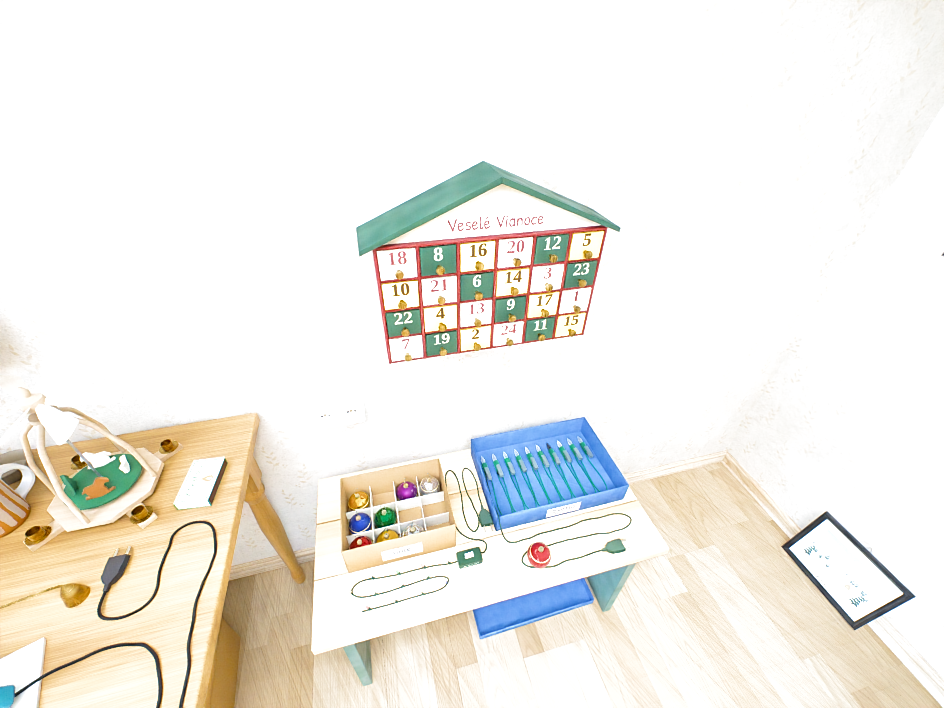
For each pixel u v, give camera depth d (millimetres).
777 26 787
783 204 1055
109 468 825
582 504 1129
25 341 783
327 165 734
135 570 708
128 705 565
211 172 695
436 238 761
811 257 1201
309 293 871
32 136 610
